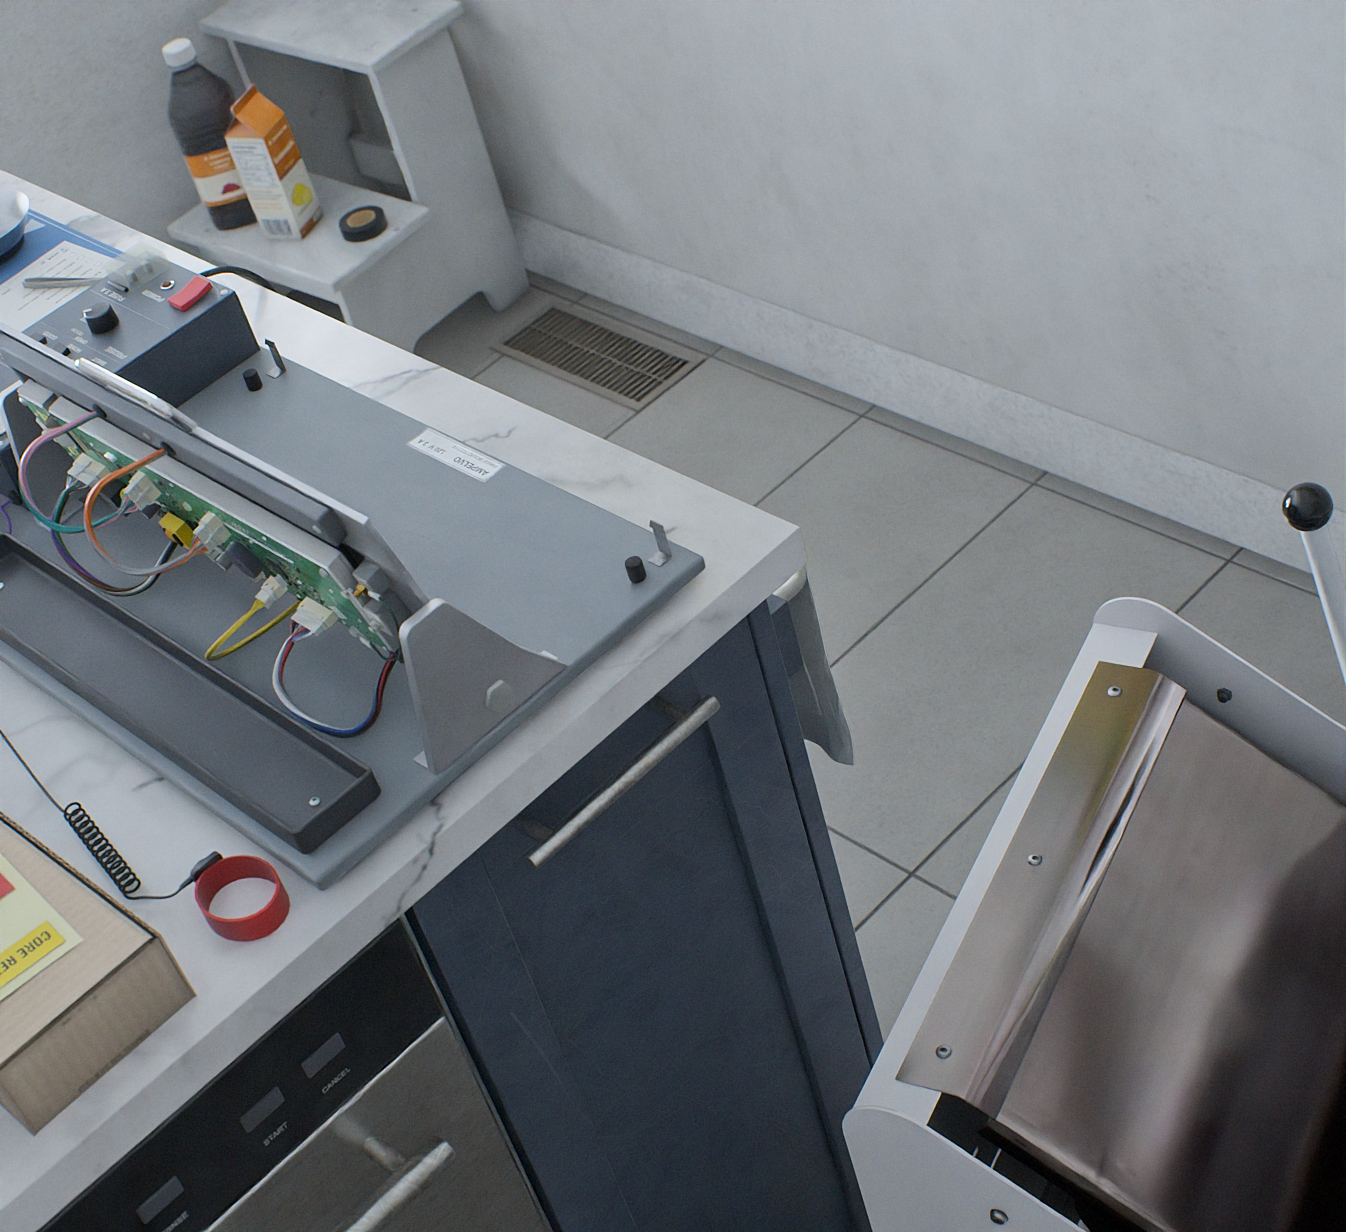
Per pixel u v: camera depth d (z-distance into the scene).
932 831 2.518
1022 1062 1.604
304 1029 1.372
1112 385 2.759
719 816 1.616
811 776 1.664
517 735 1.412
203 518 1.422
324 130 3.562
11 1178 1.235
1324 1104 1.677
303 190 3.307
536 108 3.310
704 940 1.659
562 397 3.314
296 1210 1.427
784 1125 1.834
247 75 3.417
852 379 3.135
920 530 2.910
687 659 1.470
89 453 1.546
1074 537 2.834
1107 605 1.877
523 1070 1.546
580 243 3.446
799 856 1.691
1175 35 2.337
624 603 1.453
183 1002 1.301
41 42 3.239
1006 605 2.768
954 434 3.042
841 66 2.753
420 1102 1.476
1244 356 2.560
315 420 1.691
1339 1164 1.654
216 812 1.396
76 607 1.576
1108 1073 1.624
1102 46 2.421
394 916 1.359
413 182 3.299
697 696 1.533
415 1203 1.511
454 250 3.405
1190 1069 1.651
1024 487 2.928
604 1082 1.634
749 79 2.900
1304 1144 1.652
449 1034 1.472
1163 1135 1.614
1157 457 2.772
